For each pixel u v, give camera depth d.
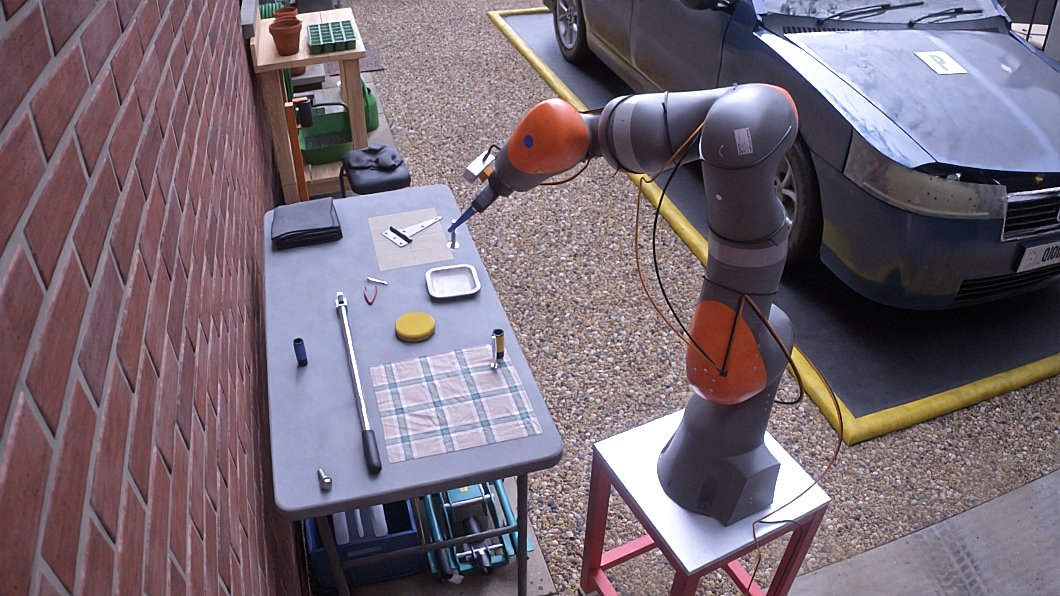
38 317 0.591
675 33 3.788
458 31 6.150
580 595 2.077
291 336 1.879
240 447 1.506
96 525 0.634
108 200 0.854
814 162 2.908
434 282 2.052
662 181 4.046
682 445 1.520
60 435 0.595
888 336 3.016
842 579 2.120
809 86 2.842
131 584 0.681
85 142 0.779
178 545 0.893
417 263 2.133
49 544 0.519
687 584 1.445
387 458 1.567
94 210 0.793
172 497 0.918
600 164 4.212
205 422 1.207
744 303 1.255
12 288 0.539
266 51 3.313
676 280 3.340
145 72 1.128
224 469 1.285
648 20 4.051
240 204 2.221
